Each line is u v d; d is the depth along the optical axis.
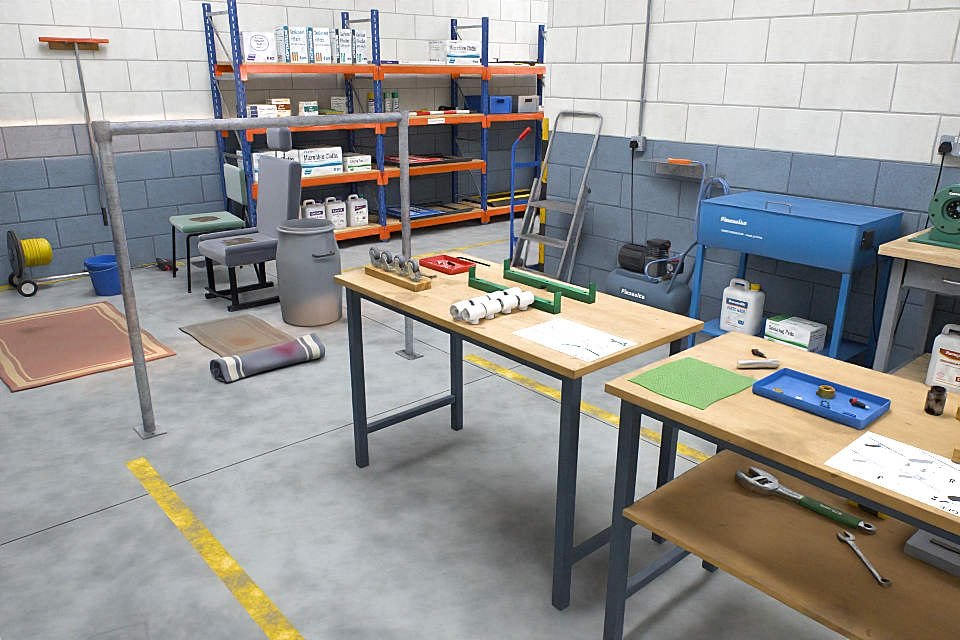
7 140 5.162
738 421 1.626
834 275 3.890
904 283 3.080
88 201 5.602
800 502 1.910
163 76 5.733
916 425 1.614
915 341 3.657
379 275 2.691
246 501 2.740
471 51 7.001
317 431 3.272
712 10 4.082
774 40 3.861
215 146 6.139
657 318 2.296
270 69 5.703
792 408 1.691
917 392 1.781
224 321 4.646
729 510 1.897
